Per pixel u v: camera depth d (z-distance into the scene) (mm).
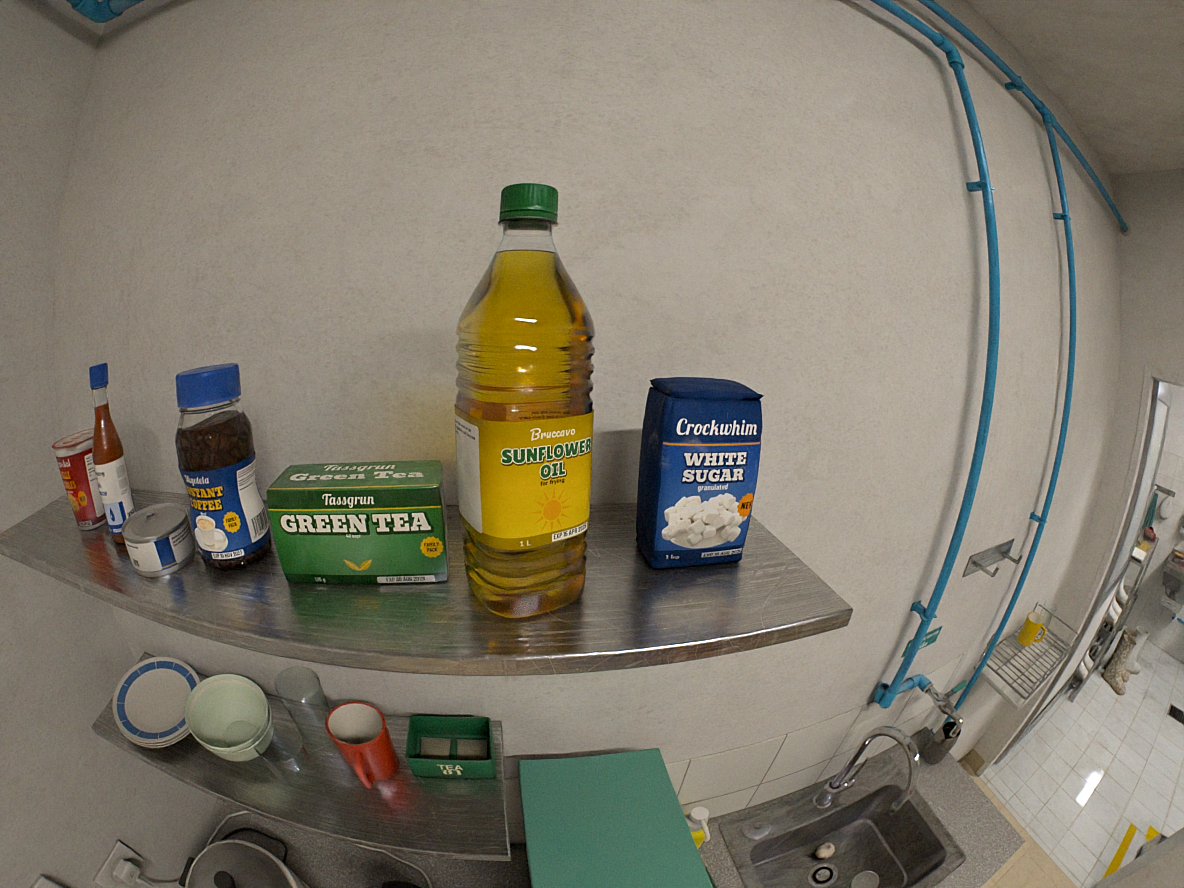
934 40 345
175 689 402
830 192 448
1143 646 1110
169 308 356
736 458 344
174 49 222
